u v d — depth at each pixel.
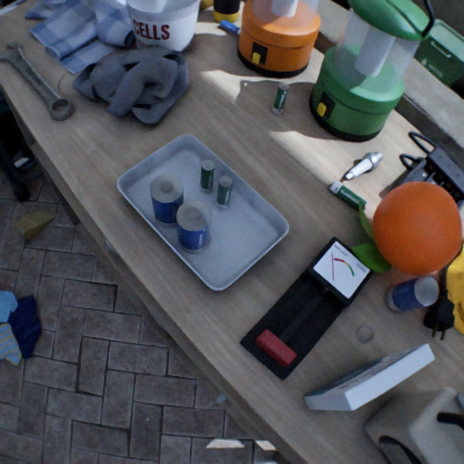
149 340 1.252
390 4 0.339
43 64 0.535
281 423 0.344
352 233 0.442
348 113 0.459
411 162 0.499
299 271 0.417
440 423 0.252
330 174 0.476
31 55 0.545
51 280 1.311
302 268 0.418
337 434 0.341
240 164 0.472
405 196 0.348
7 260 1.325
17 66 0.522
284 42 0.481
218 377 0.695
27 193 1.424
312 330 0.370
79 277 1.326
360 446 0.335
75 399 1.136
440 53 1.568
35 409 1.100
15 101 0.498
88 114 0.492
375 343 0.386
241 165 0.471
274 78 0.546
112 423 1.114
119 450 1.075
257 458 1.100
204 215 0.367
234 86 0.531
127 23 0.558
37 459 1.019
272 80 0.544
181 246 0.407
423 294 0.349
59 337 1.223
